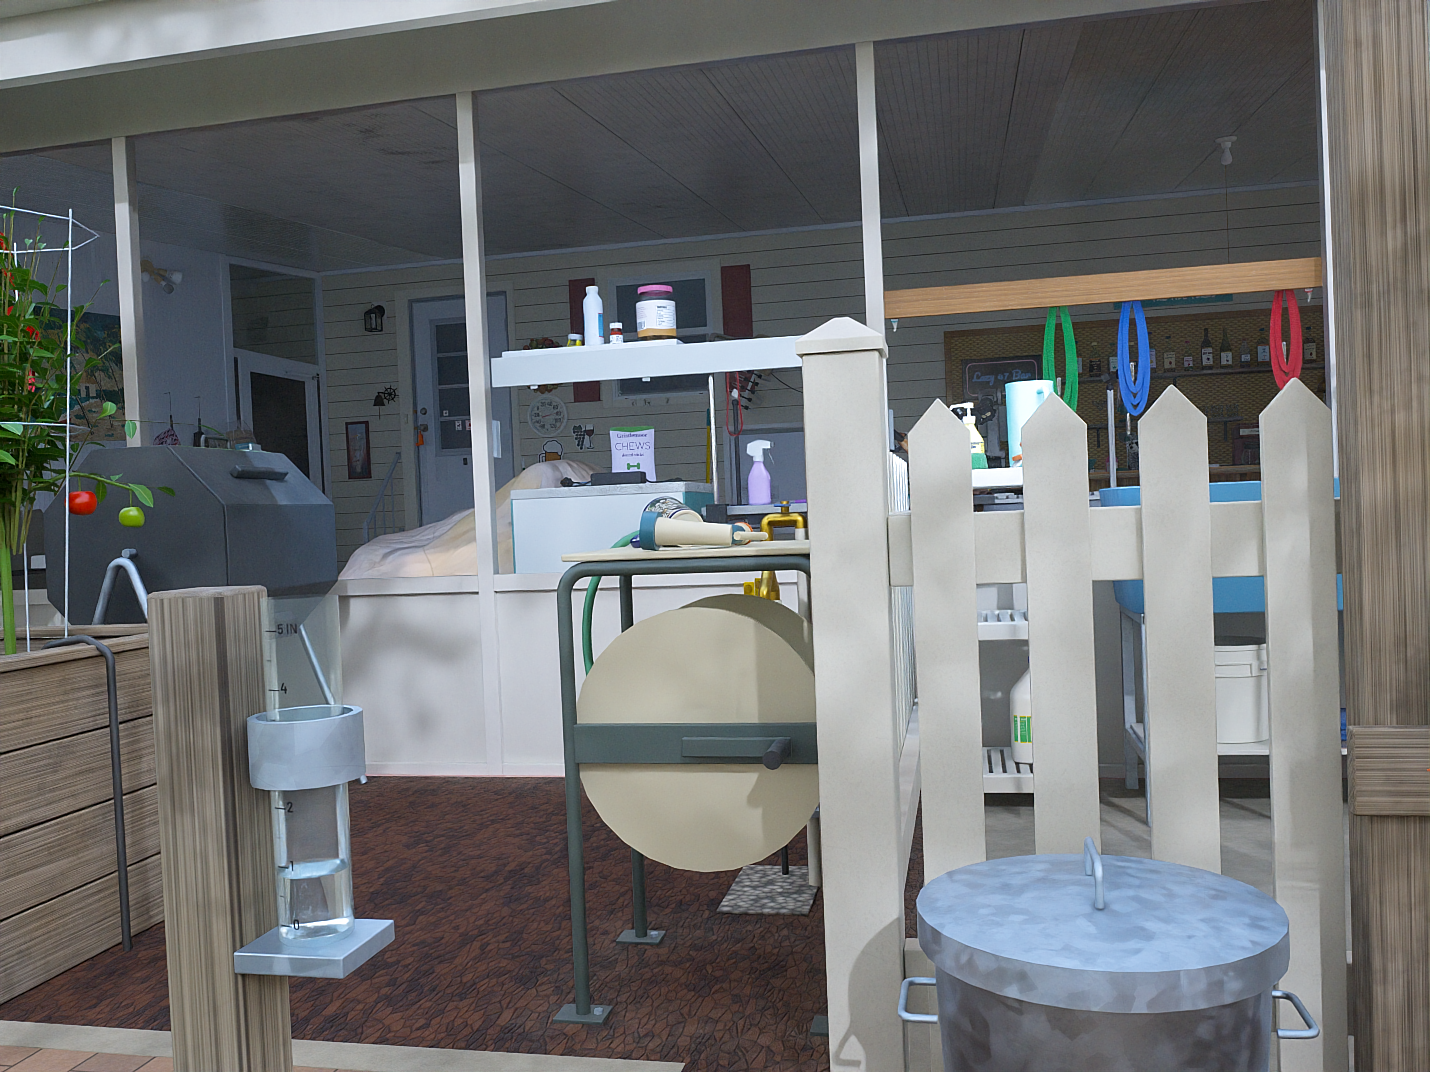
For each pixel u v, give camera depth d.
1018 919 1.078
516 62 3.589
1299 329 3.241
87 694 2.211
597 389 9.293
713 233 9.003
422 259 9.412
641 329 3.635
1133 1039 0.981
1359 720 1.242
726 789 1.823
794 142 6.014
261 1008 0.559
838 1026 1.419
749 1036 1.760
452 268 9.546
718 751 1.764
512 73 3.593
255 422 8.840
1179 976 0.964
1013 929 1.059
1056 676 1.363
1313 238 8.201
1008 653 3.359
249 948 0.544
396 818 3.179
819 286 8.935
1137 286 3.285
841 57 4.565
